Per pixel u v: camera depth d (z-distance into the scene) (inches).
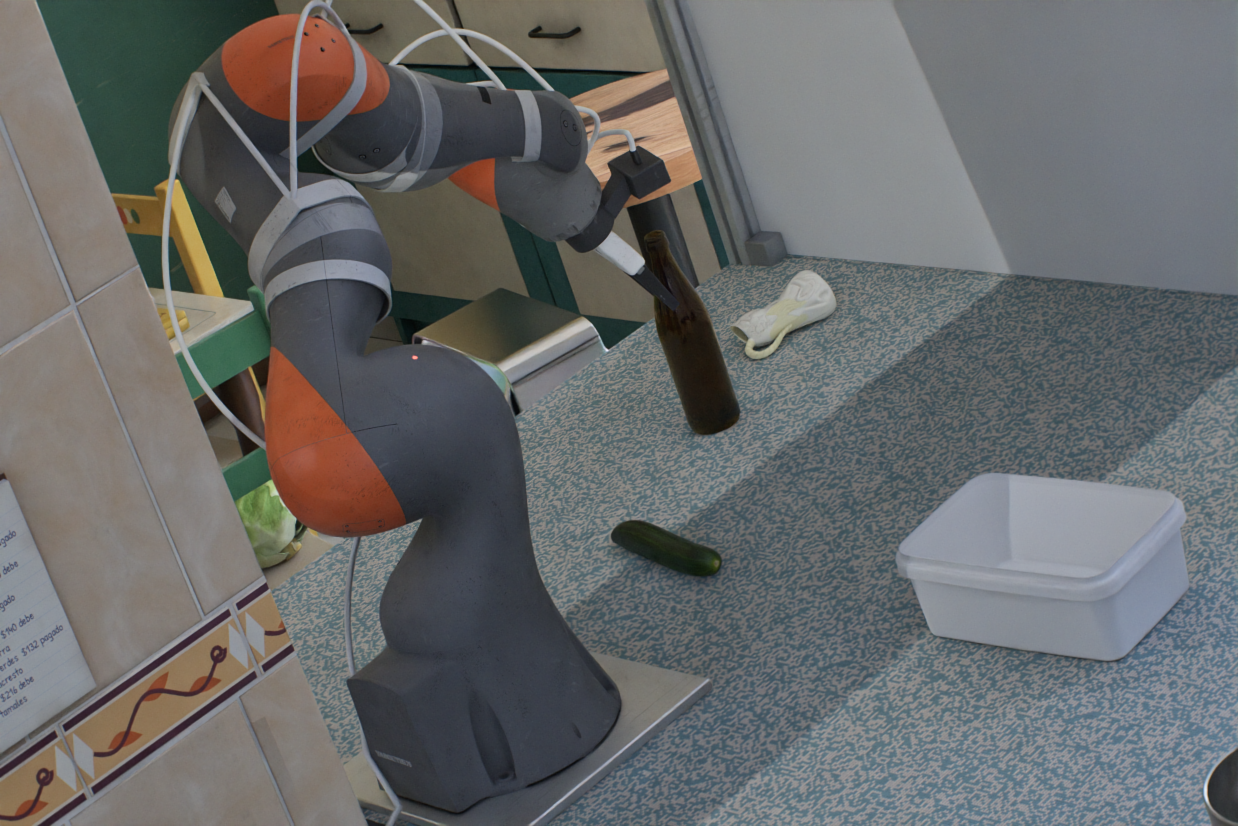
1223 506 123.96
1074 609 115.37
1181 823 104.93
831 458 139.34
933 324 148.98
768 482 139.15
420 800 121.53
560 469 147.38
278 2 243.16
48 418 97.82
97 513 99.51
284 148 124.31
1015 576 116.36
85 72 244.60
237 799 104.66
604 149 194.44
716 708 122.40
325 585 143.91
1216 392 133.18
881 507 133.50
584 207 137.77
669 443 146.18
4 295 96.16
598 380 155.55
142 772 101.83
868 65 150.89
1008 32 142.96
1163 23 135.78
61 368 97.94
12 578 96.94
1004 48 143.69
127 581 100.60
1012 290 149.67
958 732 115.04
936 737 115.23
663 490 141.80
